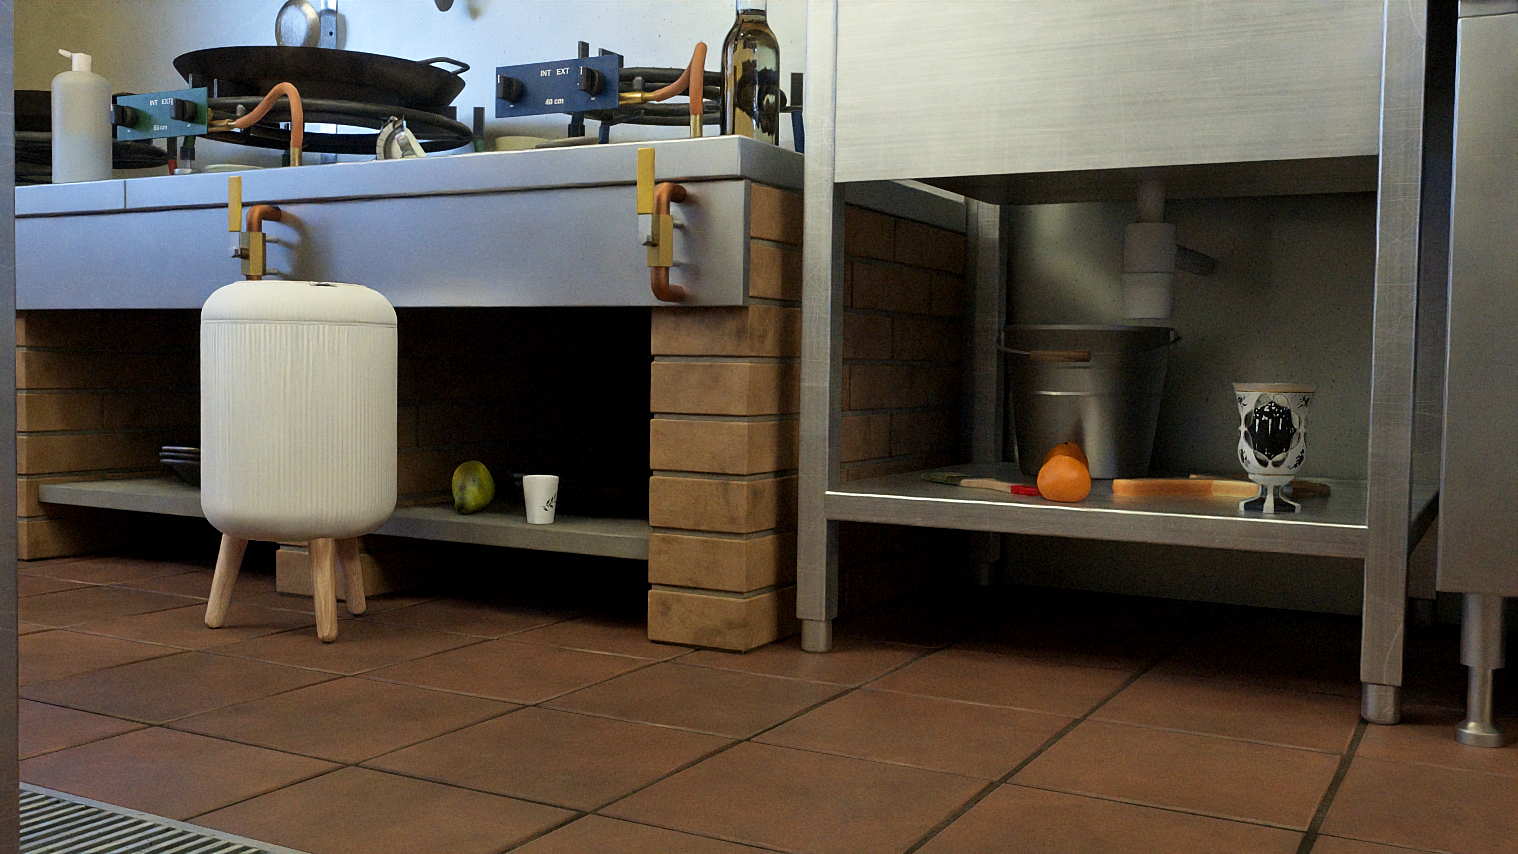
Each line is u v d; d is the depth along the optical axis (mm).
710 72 2026
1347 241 2047
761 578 1738
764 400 1728
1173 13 1499
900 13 1647
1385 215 1403
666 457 1750
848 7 1678
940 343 2237
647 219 1643
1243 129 1469
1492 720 1354
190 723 1353
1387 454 1409
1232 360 2129
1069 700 1505
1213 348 2142
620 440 2612
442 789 1159
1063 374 1938
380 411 1781
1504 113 1265
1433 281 1935
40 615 1891
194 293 2118
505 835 1050
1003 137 1593
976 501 1618
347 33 2959
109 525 2494
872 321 2003
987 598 2157
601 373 2551
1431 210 1933
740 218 1668
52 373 2388
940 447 2253
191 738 1301
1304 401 1517
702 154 1676
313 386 1711
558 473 2271
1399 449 1404
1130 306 1827
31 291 2301
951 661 1694
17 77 3481
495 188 1826
